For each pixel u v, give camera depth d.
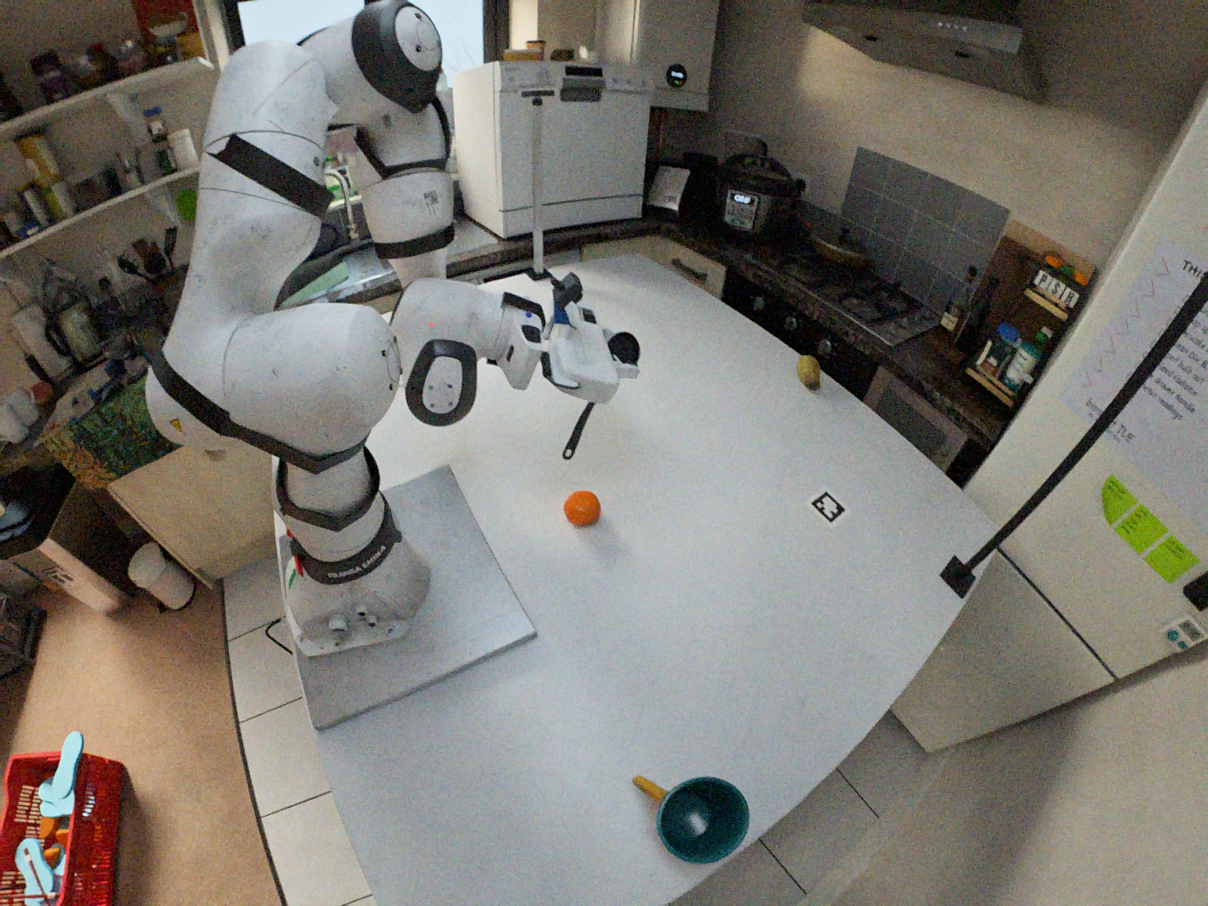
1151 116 0.413
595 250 1.437
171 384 0.225
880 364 0.995
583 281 1.190
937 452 0.947
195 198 0.848
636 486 0.694
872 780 1.026
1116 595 0.483
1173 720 0.319
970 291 1.104
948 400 0.859
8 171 0.431
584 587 0.573
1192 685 0.323
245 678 1.097
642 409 0.819
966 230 1.019
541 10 1.100
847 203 1.358
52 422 0.646
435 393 0.489
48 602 1.030
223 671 1.091
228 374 0.235
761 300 1.271
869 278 1.266
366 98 0.273
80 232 0.683
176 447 0.906
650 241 1.531
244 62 0.172
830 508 0.683
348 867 0.776
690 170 1.517
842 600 0.568
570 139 1.149
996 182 0.858
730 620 0.548
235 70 0.172
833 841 0.906
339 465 0.323
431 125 0.362
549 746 0.429
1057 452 0.556
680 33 1.159
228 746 0.924
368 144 0.328
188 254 0.999
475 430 0.759
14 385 0.722
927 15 0.516
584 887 0.319
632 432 0.775
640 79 1.079
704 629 0.539
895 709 1.127
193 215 0.885
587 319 0.598
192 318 0.219
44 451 0.609
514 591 0.561
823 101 1.197
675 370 0.910
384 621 0.483
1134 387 0.273
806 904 0.753
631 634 0.531
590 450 0.741
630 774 0.411
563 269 1.247
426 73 0.275
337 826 0.853
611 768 0.415
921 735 1.042
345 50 0.226
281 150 0.212
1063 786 0.449
